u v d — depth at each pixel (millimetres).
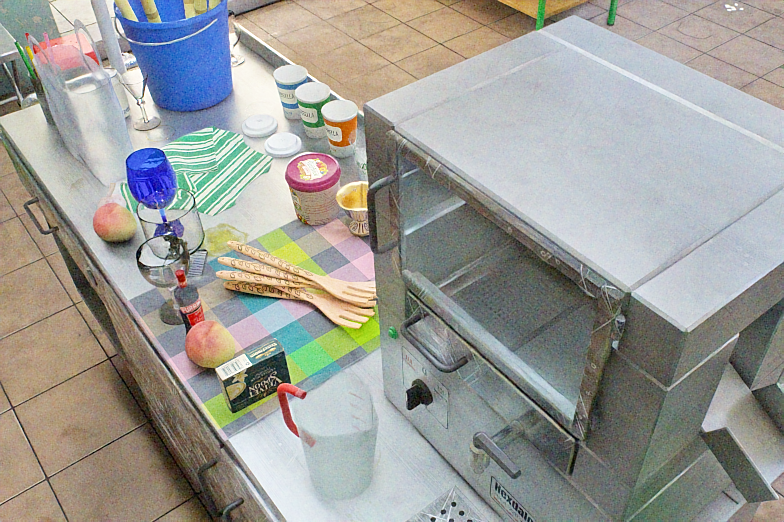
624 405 747
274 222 1619
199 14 1790
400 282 1034
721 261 690
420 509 1131
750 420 863
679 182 776
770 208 742
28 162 1807
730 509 1116
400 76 3615
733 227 724
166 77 1866
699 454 905
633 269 686
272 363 1243
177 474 2097
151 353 1431
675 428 773
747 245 705
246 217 1634
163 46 1798
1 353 2433
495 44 3815
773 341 832
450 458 1167
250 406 1273
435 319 993
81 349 2435
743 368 875
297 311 1427
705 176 782
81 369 2375
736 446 803
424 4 4167
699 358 694
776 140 824
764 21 3909
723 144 821
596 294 686
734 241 709
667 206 749
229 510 1290
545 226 732
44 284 2657
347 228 1596
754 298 699
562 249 717
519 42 999
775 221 728
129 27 1789
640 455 762
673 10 4028
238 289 1460
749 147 816
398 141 850
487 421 1007
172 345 1375
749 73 3543
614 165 800
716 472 1027
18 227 2887
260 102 1970
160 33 1771
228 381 1210
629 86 912
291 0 4257
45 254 2771
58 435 2200
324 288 1410
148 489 2066
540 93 907
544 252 721
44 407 2274
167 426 1791
